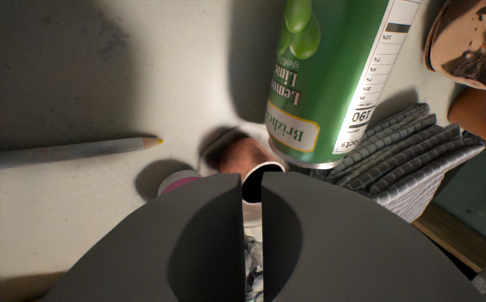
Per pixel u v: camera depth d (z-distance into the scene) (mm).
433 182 281
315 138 136
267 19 147
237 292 91
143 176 165
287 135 143
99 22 111
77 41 111
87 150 131
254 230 266
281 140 148
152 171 166
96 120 132
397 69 232
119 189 161
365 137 254
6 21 97
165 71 135
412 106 277
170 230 50
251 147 176
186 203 64
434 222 938
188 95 149
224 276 79
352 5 101
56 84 116
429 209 1119
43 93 115
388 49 113
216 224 70
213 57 144
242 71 157
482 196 1153
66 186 144
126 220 55
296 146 143
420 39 225
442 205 1264
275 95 142
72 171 141
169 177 168
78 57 114
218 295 76
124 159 152
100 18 110
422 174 210
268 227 80
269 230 79
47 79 113
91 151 132
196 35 133
